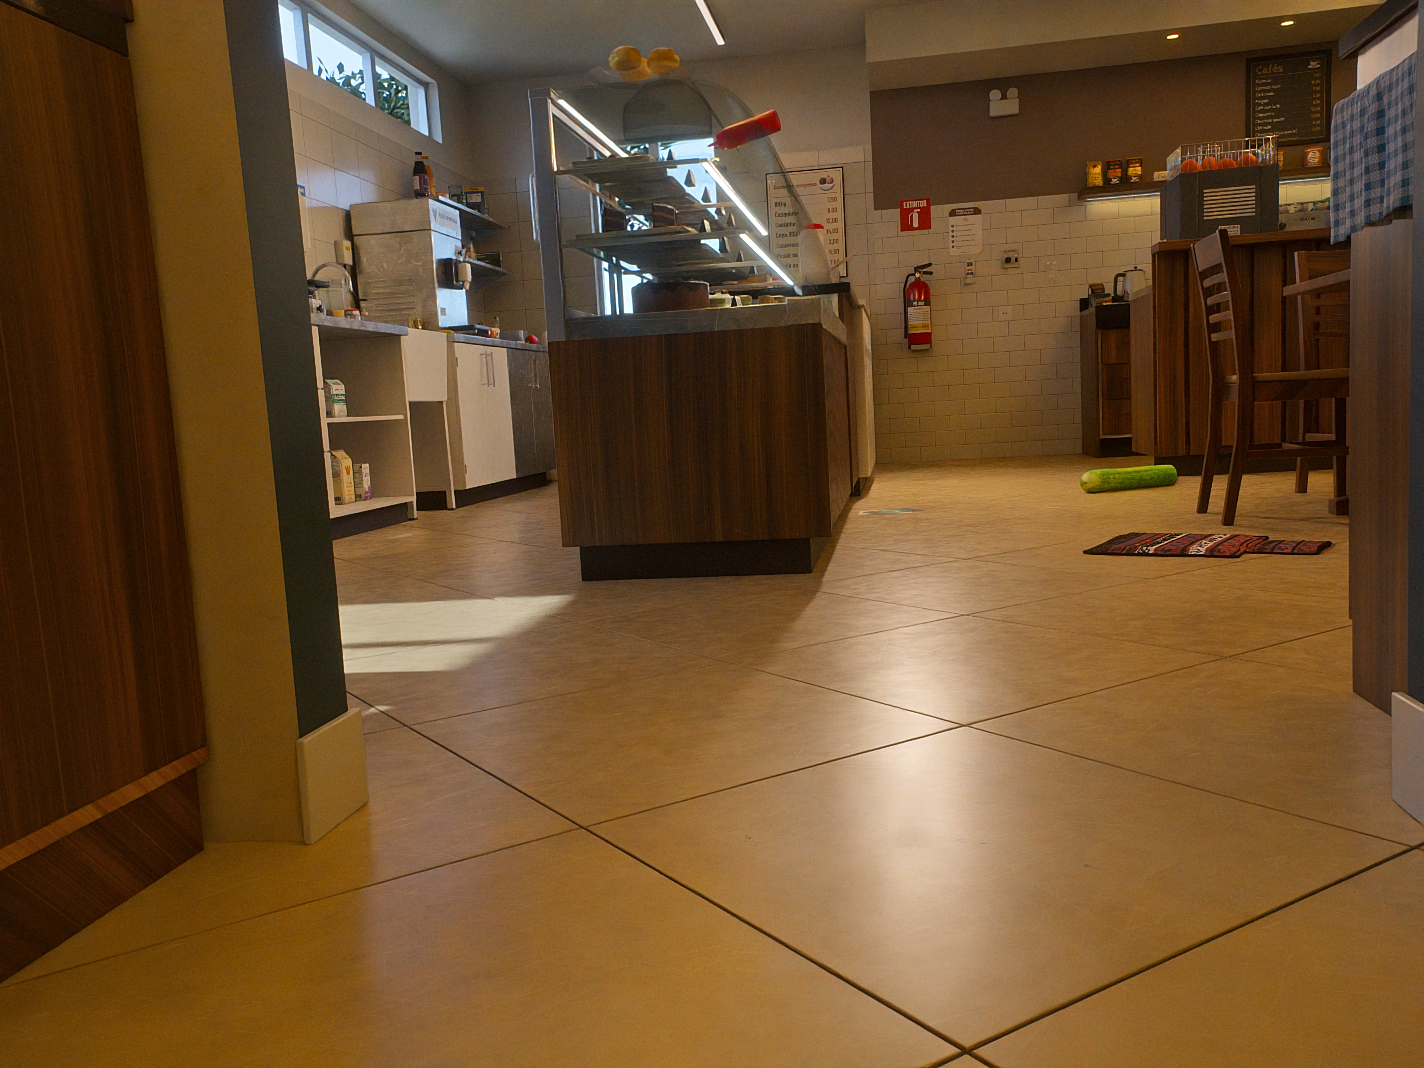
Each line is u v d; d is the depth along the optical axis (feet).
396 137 23.346
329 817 4.586
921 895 3.697
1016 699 5.939
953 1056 2.815
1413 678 4.167
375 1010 3.183
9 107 3.615
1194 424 18.434
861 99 25.994
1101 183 25.073
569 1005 3.143
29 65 3.706
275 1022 3.157
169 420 4.303
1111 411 24.021
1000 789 4.627
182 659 4.323
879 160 26.085
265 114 4.411
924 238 26.133
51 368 3.731
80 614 3.812
